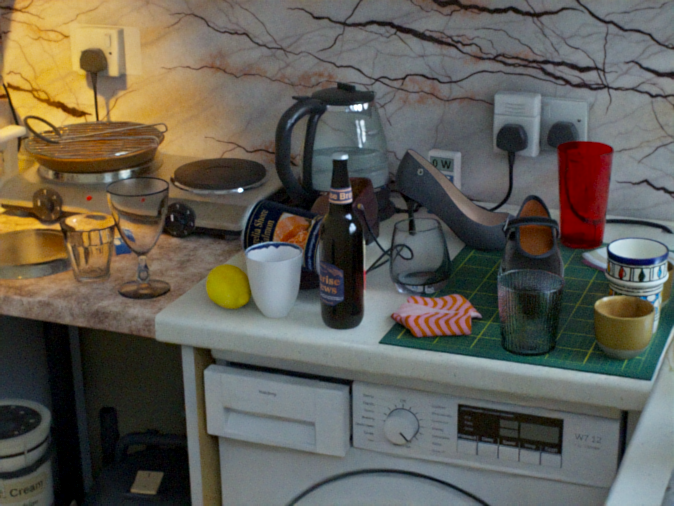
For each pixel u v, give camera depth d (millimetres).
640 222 2258
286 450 2022
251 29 2430
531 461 1861
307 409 1935
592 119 2256
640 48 2190
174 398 2750
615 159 2264
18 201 2338
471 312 1880
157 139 2356
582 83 2243
